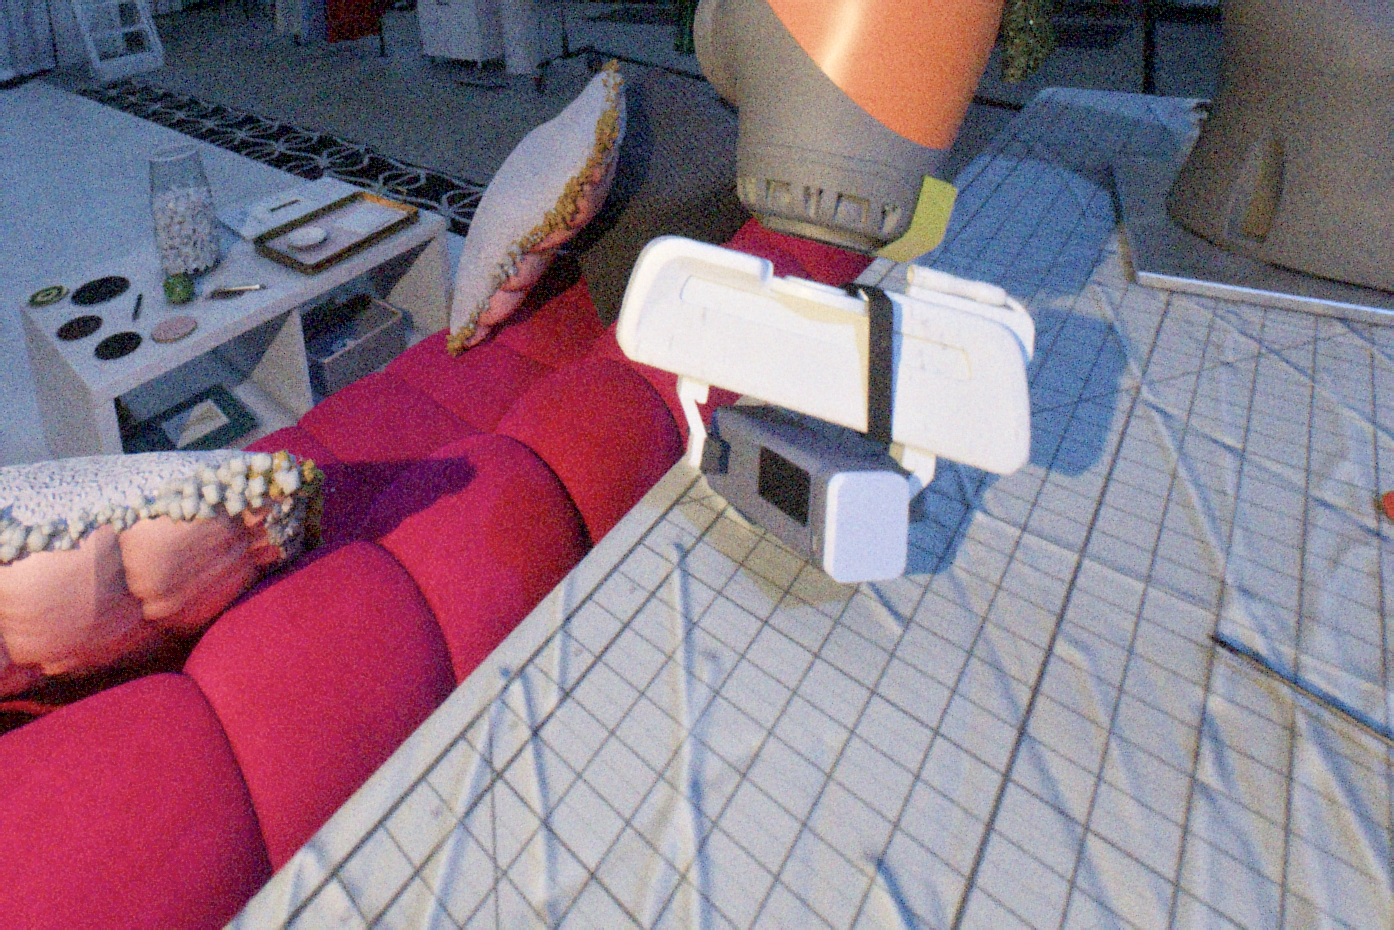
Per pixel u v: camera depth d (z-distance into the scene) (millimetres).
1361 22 605
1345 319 583
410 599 799
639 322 444
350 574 803
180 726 680
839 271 1368
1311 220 621
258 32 8752
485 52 5557
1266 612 384
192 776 650
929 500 472
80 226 3609
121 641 719
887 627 399
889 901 297
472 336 1591
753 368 426
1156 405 523
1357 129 605
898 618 403
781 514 399
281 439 1426
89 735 666
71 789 624
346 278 1971
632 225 1599
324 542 1081
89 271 2123
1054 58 4285
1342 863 292
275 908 318
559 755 360
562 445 976
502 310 1572
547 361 1575
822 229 424
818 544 377
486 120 4453
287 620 756
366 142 4326
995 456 390
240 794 661
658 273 445
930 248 423
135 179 4183
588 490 948
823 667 384
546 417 1010
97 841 599
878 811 325
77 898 573
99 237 3451
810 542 382
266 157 4269
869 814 324
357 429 1430
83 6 7273
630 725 369
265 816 666
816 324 426
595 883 313
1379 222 594
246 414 1980
